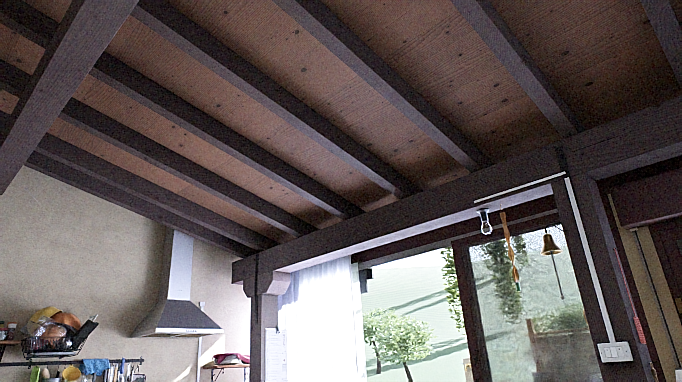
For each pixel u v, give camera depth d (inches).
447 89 95.57
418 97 96.64
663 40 73.82
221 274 178.82
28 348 119.89
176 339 157.77
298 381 154.40
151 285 157.48
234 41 90.63
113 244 152.59
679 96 82.20
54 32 90.03
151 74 101.41
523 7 77.31
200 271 172.62
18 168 118.47
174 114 104.35
